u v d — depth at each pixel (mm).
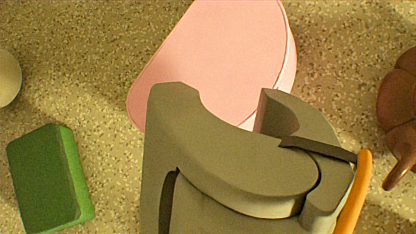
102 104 430
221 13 345
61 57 454
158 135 195
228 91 333
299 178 165
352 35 370
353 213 143
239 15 340
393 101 312
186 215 160
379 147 349
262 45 331
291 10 390
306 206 154
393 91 313
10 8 491
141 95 353
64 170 394
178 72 347
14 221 440
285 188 158
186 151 172
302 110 221
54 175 396
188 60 346
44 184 398
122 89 426
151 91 234
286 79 347
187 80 344
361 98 360
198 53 345
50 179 396
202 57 344
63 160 397
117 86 428
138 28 432
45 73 457
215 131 188
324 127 205
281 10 332
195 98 218
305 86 375
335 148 185
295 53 371
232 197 158
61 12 465
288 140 187
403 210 335
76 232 416
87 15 454
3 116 466
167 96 220
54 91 450
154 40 425
